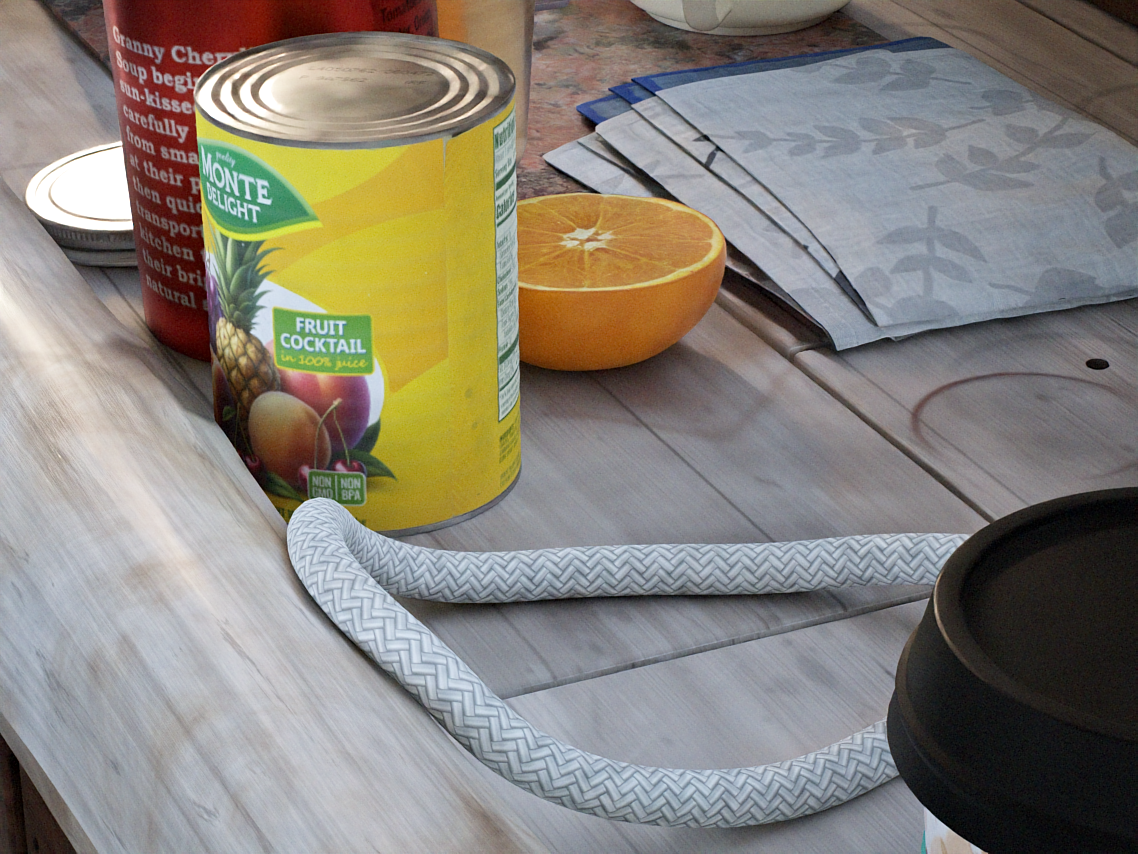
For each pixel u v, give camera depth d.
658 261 0.835
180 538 0.675
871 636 0.722
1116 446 0.800
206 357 0.865
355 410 0.759
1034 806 0.439
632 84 1.020
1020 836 0.441
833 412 0.824
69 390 0.739
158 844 0.609
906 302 0.859
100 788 0.636
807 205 0.900
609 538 0.769
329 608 0.648
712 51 1.061
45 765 0.664
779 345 0.865
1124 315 0.870
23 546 0.694
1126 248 0.884
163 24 0.822
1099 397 0.825
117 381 0.743
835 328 0.854
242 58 0.786
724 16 1.053
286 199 0.739
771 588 0.734
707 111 0.966
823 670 0.709
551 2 1.086
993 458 0.797
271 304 0.754
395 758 0.598
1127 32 1.074
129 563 0.671
